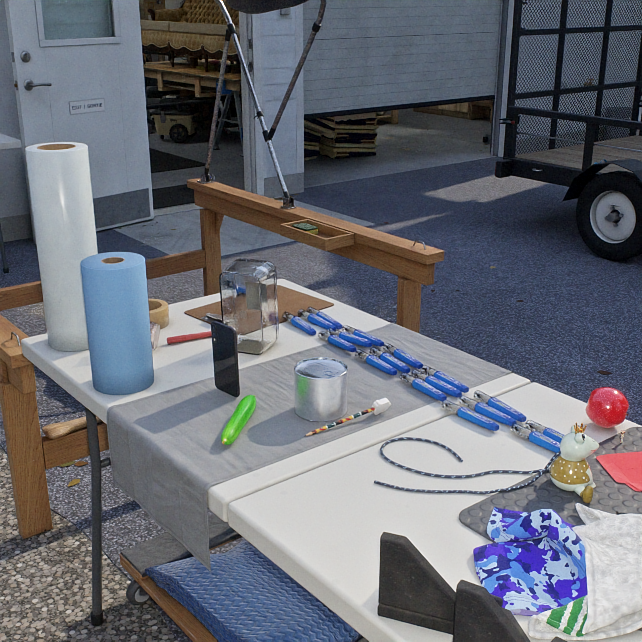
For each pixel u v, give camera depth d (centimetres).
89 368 190.8
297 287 242.5
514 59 570.4
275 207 383.8
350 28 708.6
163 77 934.7
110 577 242.2
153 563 225.4
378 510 138.6
